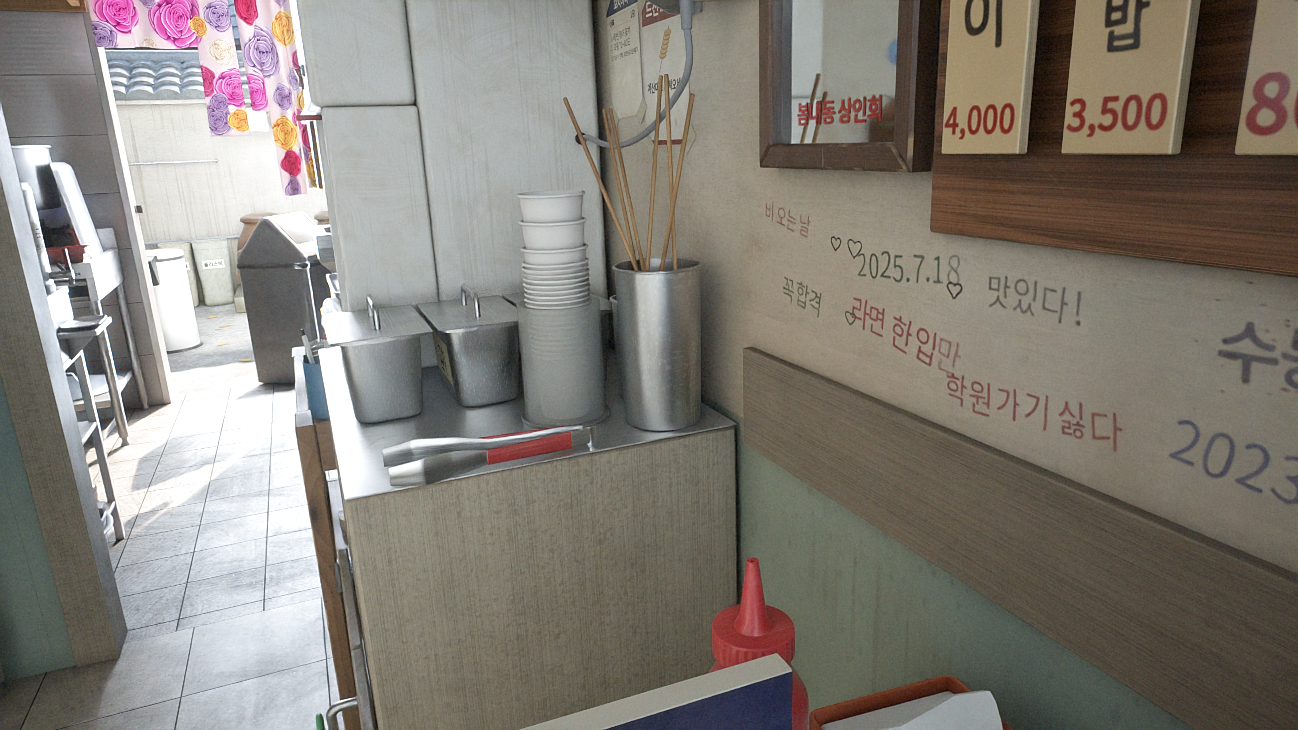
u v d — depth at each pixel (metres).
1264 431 0.389
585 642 0.859
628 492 0.838
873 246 0.635
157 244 6.421
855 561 0.718
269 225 3.940
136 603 2.184
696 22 0.844
